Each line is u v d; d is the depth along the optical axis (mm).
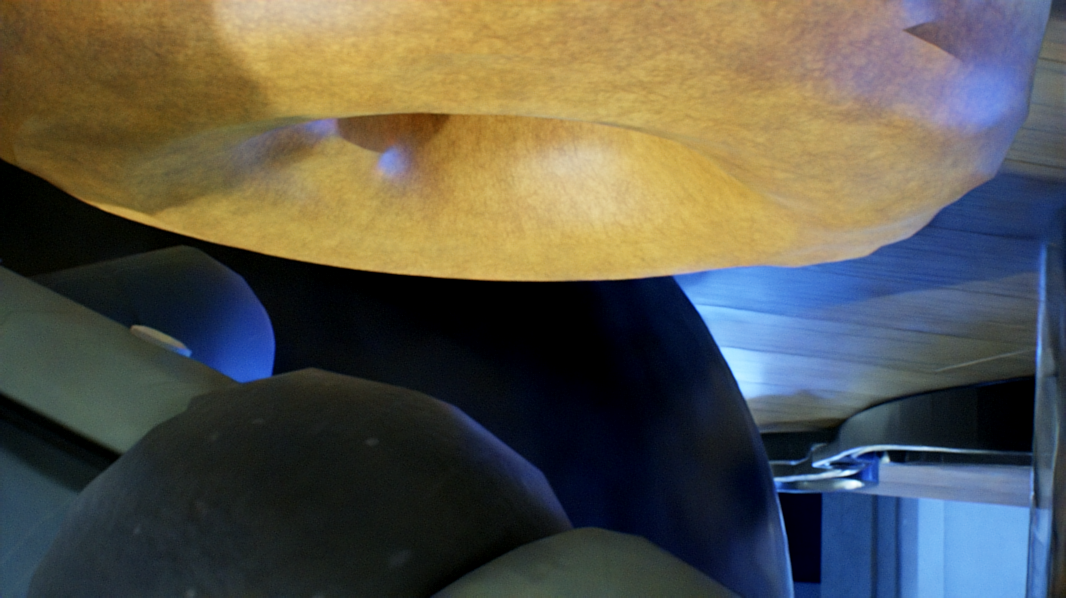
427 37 153
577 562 58
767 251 209
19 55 172
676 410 326
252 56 159
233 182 200
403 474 60
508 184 215
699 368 344
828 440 603
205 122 171
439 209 217
